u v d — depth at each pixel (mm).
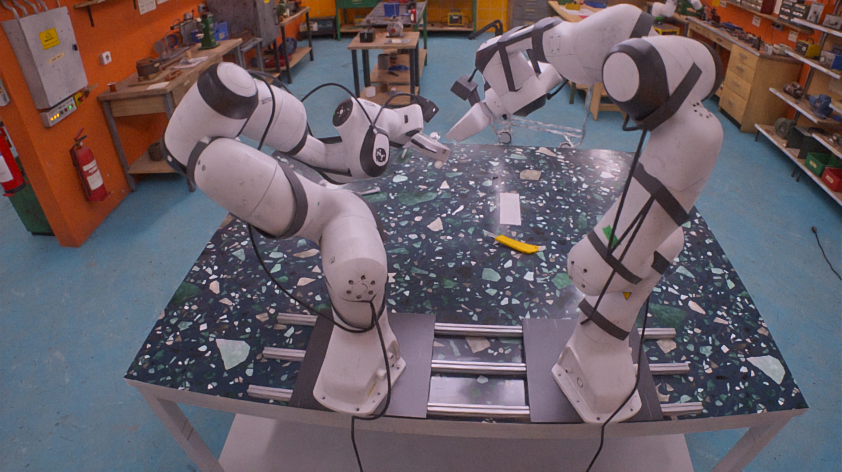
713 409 897
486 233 1418
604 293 726
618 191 1646
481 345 1091
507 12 7209
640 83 557
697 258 1325
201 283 1276
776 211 3045
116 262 2687
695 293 1202
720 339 1060
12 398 1792
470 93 1086
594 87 4269
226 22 4239
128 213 3157
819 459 1504
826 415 1661
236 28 4394
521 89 930
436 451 1491
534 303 1200
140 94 2877
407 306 1201
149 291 2473
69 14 2480
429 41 6898
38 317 2256
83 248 2811
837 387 1771
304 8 5682
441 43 6783
